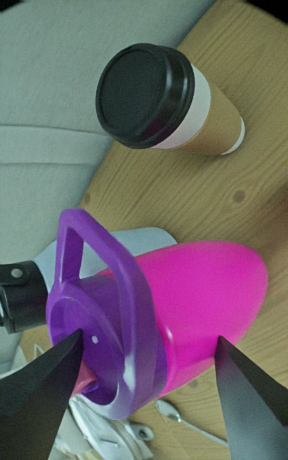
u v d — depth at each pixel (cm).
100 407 8.4
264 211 16.6
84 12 12.7
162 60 8.6
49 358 7.4
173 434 27.8
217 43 15.4
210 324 9.3
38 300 14.6
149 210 25.4
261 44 12.5
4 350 94.2
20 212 32.3
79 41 15.5
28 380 6.1
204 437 23.3
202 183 20.3
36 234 38.8
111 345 7.3
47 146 24.9
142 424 32.4
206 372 22.5
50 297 10.2
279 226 15.9
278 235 16.1
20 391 5.5
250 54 13.7
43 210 34.7
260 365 17.9
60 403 7.4
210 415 22.5
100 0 12.0
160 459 30.9
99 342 8.9
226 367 8.1
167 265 10.4
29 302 14.2
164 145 12.5
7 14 9.6
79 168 31.3
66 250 7.6
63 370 7.6
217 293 10.2
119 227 29.3
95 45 16.6
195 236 21.8
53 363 7.2
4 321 14.5
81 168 31.5
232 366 7.6
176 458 27.8
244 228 18.1
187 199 21.8
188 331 8.7
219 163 18.8
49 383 6.6
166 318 8.5
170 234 23.9
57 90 19.6
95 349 9.3
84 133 26.1
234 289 11.0
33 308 14.4
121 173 27.7
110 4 12.7
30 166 26.5
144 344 6.0
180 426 26.3
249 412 5.8
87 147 28.3
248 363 7.3
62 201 35.4
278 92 13.3
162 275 9.8
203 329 9.1
